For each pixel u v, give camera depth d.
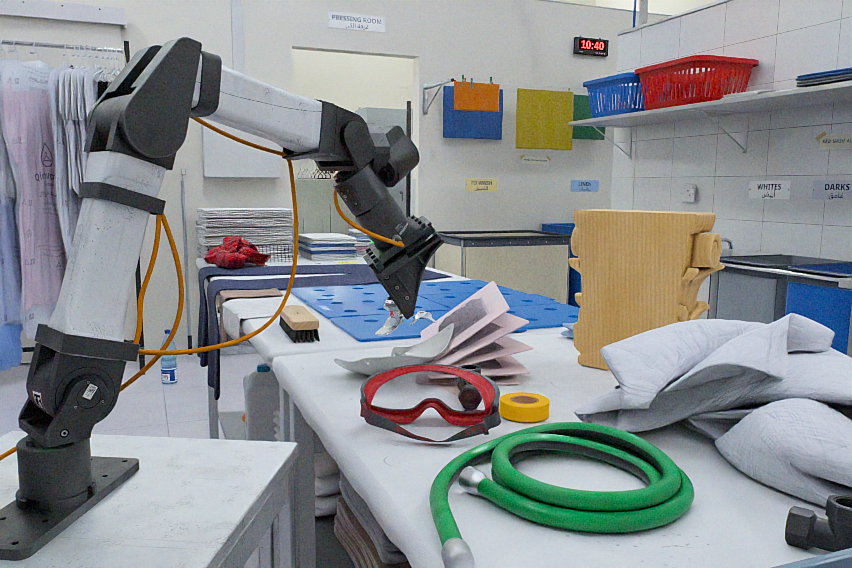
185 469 0.773
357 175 0.884
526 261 5.082
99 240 0.663
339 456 0.788
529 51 5.559
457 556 0.515
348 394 0.985
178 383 4.066
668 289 1.038
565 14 5.633
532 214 5.769
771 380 0.743
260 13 4.767
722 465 0.742
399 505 0.640
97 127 0.689
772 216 3.076
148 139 0.664
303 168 7.055
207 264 2.579
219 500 0.698
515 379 1.055
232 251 2.472
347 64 7.079
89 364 0.659
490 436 0.822
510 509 0.617
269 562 0.841
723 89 3.252
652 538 0.587
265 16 4.781
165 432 3.259
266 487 0.735
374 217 0.904
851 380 0.692
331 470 1.935
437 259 5.364
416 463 0.741
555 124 5.485
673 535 0.592
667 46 3.632
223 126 4.657
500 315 1.036
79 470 0.666
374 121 6.840
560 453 0.771
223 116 0.746
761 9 3.080
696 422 0.816
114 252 0.674
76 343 0.646
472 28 5.353
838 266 2.590
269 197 4.956
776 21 3.011
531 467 0.733
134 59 0.723
